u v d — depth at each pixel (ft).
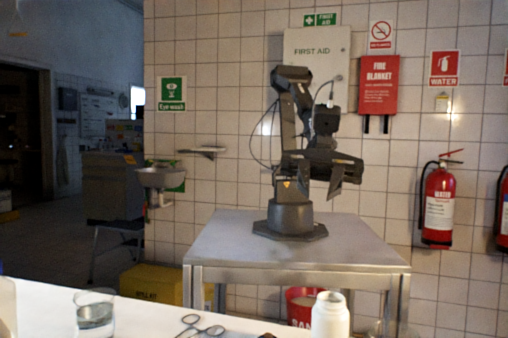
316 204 6.956
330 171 2.168
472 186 6.184
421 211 6.096
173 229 7.871
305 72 3.139
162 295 7.164
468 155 6.161
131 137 14.431
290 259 2.475
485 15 5.916
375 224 6.683
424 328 6.600
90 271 8.844
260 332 1.718
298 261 2.441
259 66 7.034
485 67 5.980
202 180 7.578
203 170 7.553
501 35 5.878
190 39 7.388
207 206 7.598
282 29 6.850
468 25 5.995
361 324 6.913
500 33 5.879
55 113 18.304
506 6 5.824
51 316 1.817
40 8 17.161
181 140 7.634
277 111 7.016
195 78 7.431
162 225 7.938
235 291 7.590
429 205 5.955
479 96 6.040
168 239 7.926
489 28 5.920
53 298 2.006
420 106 6.303
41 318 1.796
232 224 3.347
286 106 3.265
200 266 2.454
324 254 2.592
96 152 13.303
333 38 6.138
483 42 5.956
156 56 7.627
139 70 25.252
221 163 7.427
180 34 7.434
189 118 7.540
